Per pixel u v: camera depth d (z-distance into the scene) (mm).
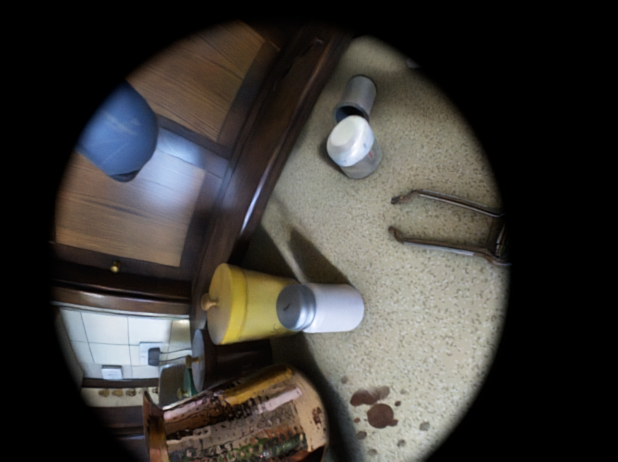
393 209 174
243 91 368
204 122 375
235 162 394
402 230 163
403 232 162
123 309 407
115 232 382
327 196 260
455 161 120
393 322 156
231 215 329
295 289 135
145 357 534
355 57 242
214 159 420
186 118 349
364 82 174
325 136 285
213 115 375
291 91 226
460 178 117
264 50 321
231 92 360
